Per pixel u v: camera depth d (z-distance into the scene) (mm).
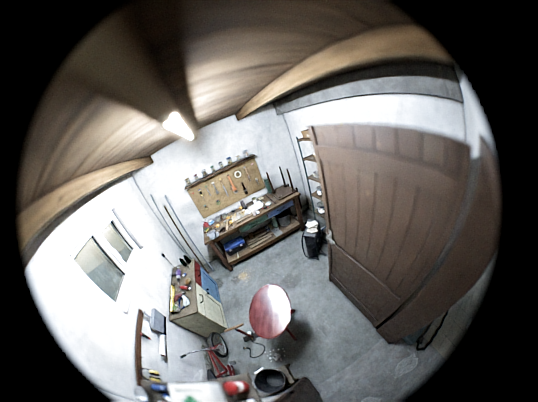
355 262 1110
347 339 1075
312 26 228
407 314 528
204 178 2326
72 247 491
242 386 421
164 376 513
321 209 2442
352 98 1140
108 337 380
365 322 1141
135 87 164
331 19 166
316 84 1315
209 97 833
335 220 1212
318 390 625
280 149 2748
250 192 2820
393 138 438
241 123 2333
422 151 324
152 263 1621
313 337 1282
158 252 1909
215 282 2414
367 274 982
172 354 852
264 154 2681
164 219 2353
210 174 2392
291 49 425
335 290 1715
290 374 885
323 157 965
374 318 992
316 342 1210
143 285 1217
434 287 326
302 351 1167
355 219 950
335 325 1303
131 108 388
